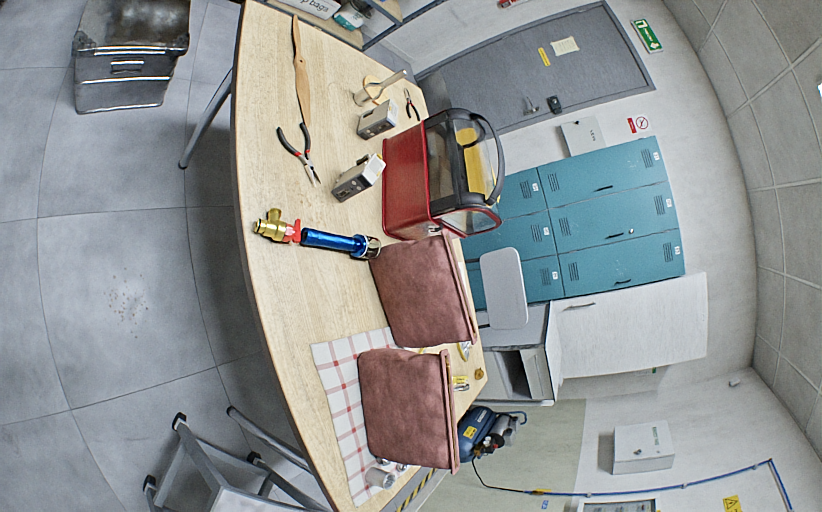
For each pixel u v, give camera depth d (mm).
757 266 1168
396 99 788
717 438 860
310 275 441
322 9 1347
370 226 589
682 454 949
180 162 782
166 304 706
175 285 749
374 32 2064
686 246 1568
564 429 1775
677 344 1300
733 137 1187
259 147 394
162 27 459
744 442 662
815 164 393
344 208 535
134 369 550
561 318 1747
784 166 675
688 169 1493
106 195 553
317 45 535
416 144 619
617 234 1467
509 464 1590
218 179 950
